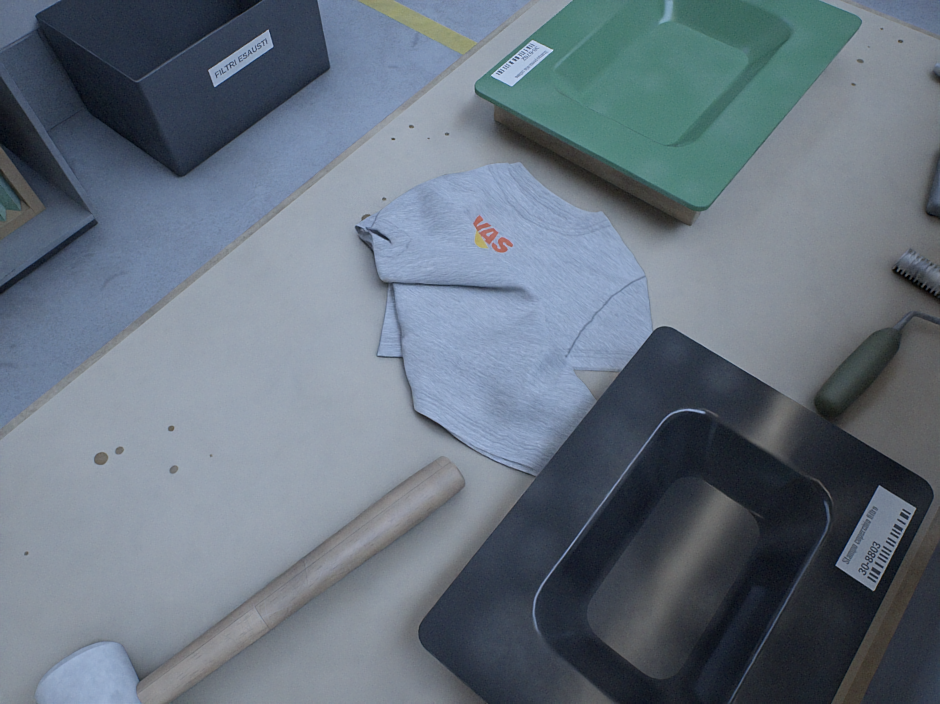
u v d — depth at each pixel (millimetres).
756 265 665
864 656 494
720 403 535
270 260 673
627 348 618
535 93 710
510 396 575
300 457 572
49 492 559
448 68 810
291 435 582
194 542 538
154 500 555
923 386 599
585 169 728
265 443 579
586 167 724
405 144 749
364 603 515
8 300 1708
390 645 500
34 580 525
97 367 616
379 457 572
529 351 584
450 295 636
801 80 716
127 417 592
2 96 1509
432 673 491
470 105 778
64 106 1996
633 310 638
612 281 654
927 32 834
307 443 578
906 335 625
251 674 492
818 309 639
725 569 507
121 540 540
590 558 495
